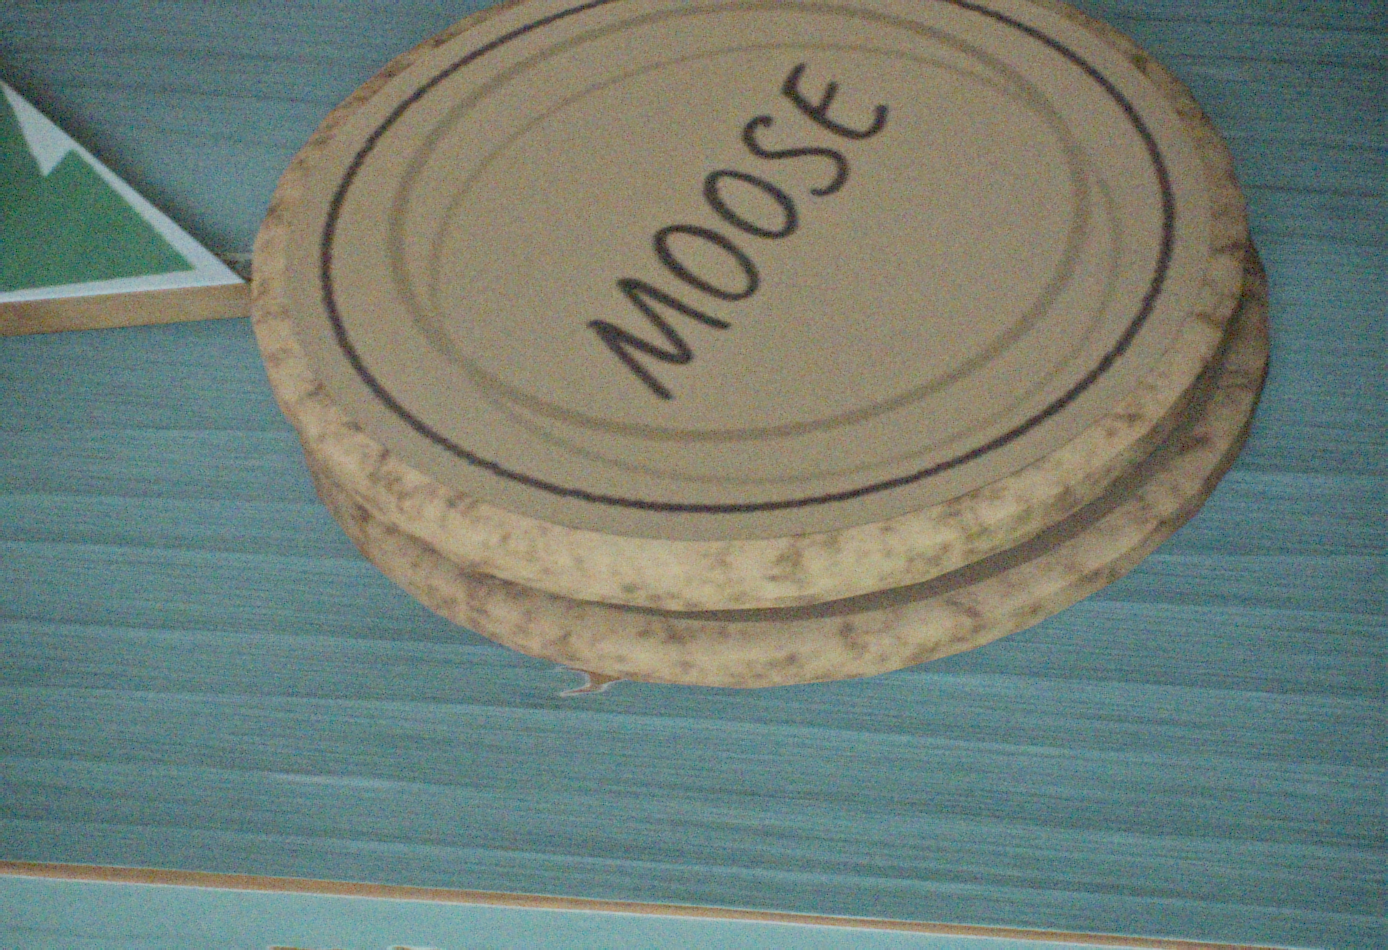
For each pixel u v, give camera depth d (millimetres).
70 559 349
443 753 327
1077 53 363
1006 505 317
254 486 355
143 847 321
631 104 363
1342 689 325
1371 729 321
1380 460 346
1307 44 395
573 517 319
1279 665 327
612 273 344
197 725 332
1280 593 334
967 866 313
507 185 355
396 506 324
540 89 366
